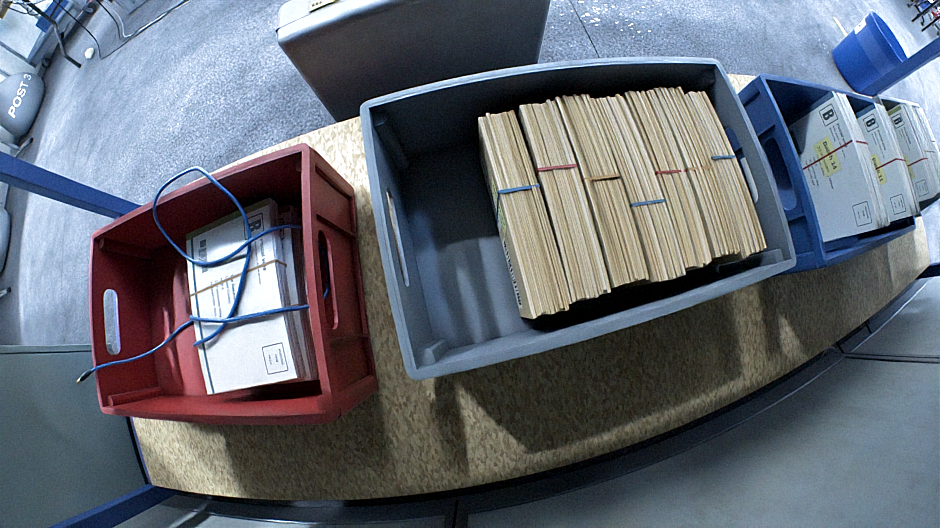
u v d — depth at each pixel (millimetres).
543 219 335
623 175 341
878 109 307
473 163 459
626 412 433
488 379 441
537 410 435
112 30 805
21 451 184
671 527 339
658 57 332
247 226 361
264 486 422
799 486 280
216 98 699
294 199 438
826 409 404
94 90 750
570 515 450
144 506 368
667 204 337
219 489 419
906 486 132
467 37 480
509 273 440
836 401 404
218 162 675
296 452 430
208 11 753
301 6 367
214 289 368
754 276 302
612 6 714
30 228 687
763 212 338
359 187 472
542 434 432
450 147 462
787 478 310
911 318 453
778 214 312
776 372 432
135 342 392
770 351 437
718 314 446
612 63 330
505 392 439
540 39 523
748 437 469
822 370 542
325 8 364
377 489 424
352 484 424
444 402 438
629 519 393
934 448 130
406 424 435
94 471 376
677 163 341
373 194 314
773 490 306
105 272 343
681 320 446
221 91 701
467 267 443
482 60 549
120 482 443
